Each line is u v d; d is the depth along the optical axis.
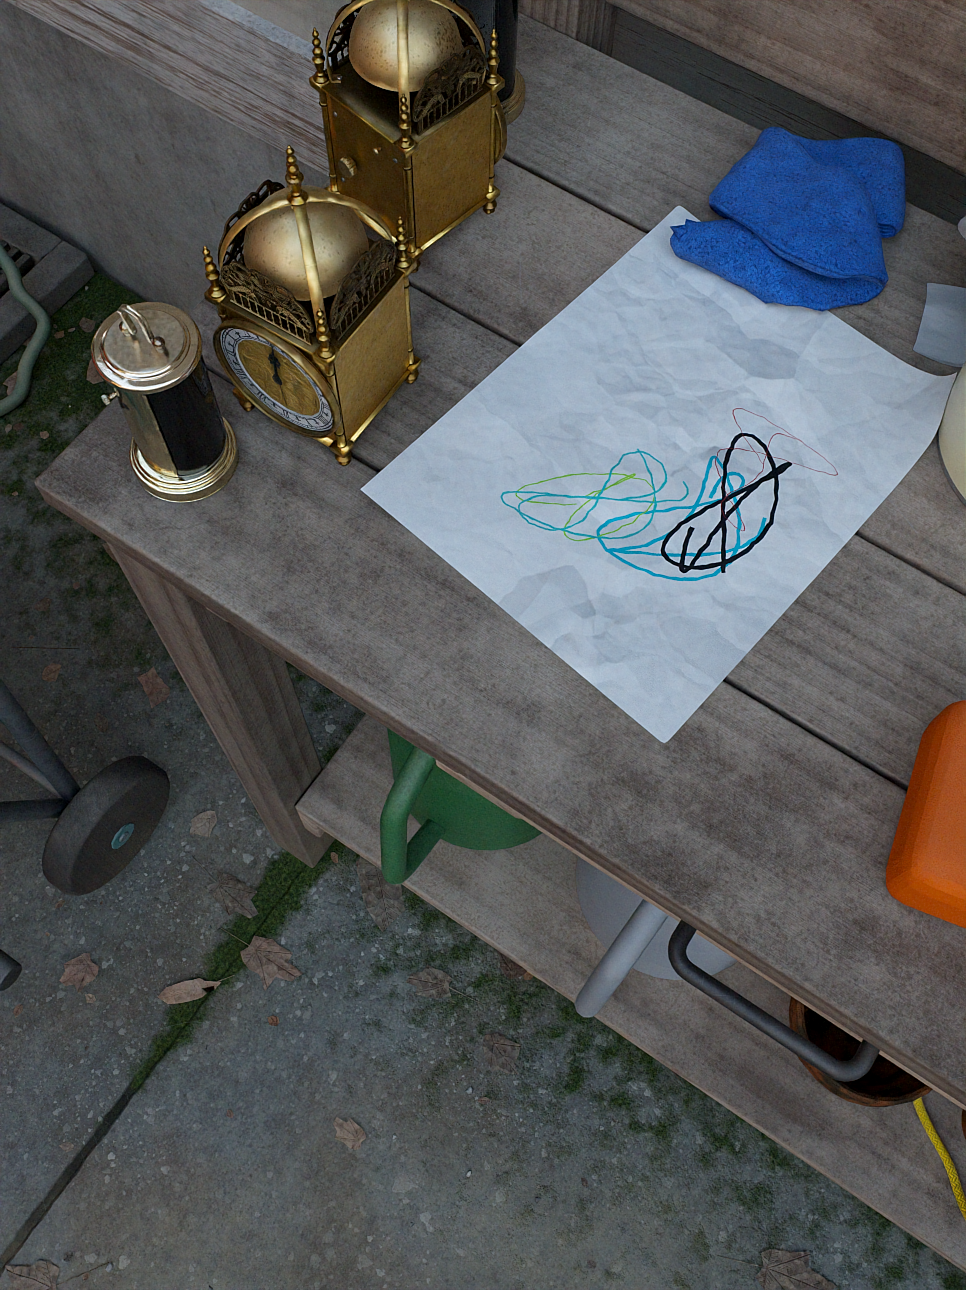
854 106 0.769
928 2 0.688
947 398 0.670
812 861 0.583
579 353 0.701
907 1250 1.273
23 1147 1.295
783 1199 1.290
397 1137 1.307
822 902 0.575
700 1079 1.108
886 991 0.559
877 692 0.620
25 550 1.587
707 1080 1.108
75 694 1.507
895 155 0.746
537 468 0.669
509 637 0.628
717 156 0.767
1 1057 1.332
